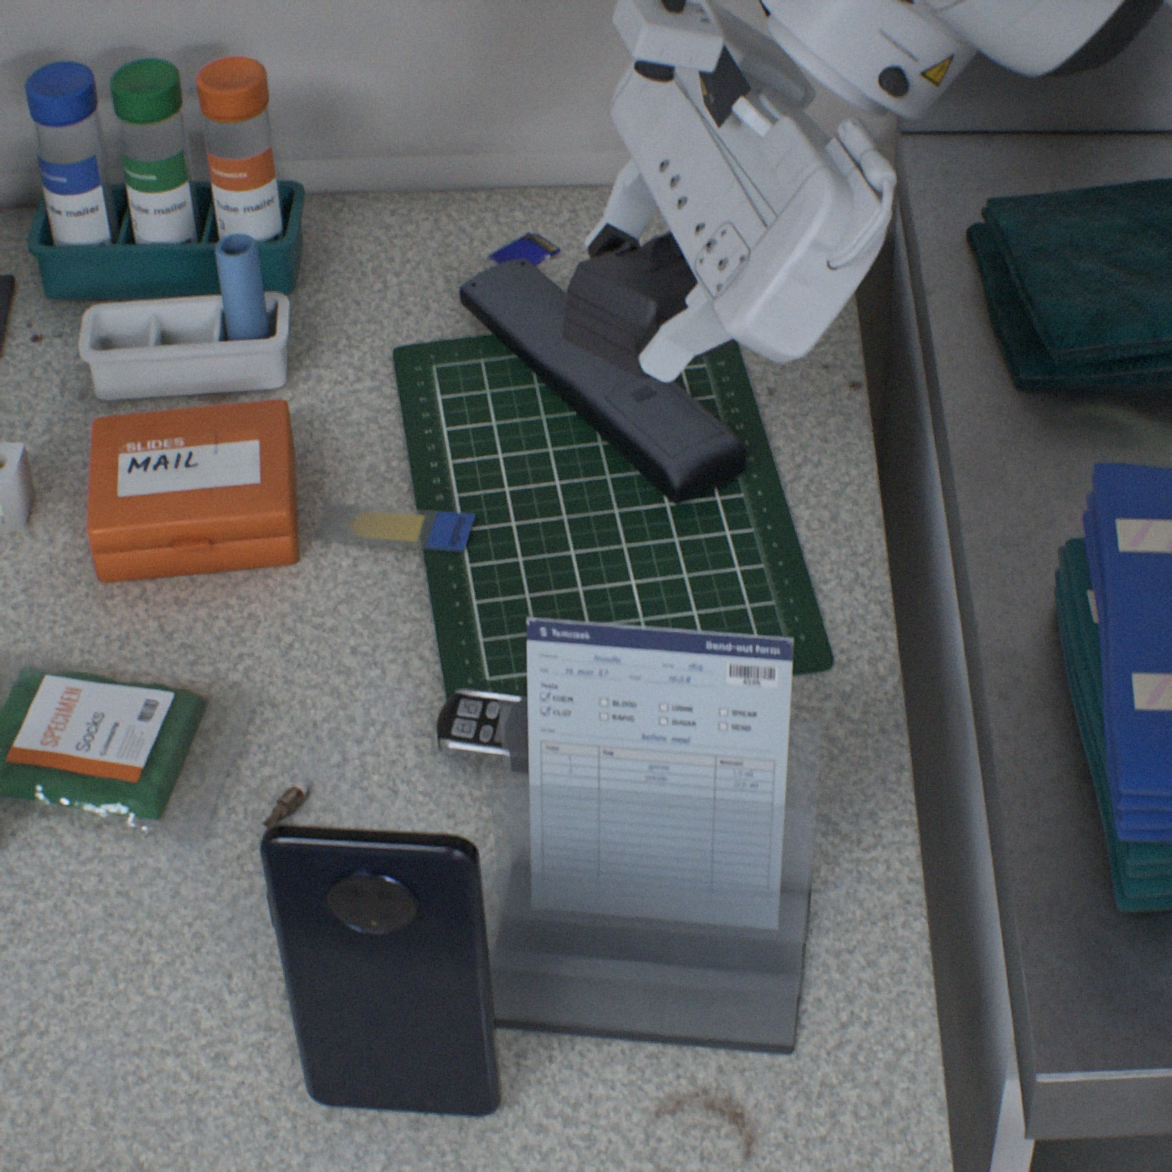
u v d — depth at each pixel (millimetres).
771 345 1040
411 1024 1017
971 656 1209
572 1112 1063
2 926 1139
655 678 1057
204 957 1124
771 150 1058
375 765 1199
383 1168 1046
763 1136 1051
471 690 1211
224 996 1109
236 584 1285
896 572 1560
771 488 1317
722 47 1047
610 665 1056
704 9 1064
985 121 1459
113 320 1390
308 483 1335
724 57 1054
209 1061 1086
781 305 1030
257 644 1256
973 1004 1217
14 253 1482
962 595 1239
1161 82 1438
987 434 1285
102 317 1388
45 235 1441
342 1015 1017
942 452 1307
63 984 1116
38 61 1448
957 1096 1282
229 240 1346
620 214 1160
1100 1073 1019
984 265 1365
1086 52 950
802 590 1266
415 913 965
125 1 1421
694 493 1304
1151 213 1341
